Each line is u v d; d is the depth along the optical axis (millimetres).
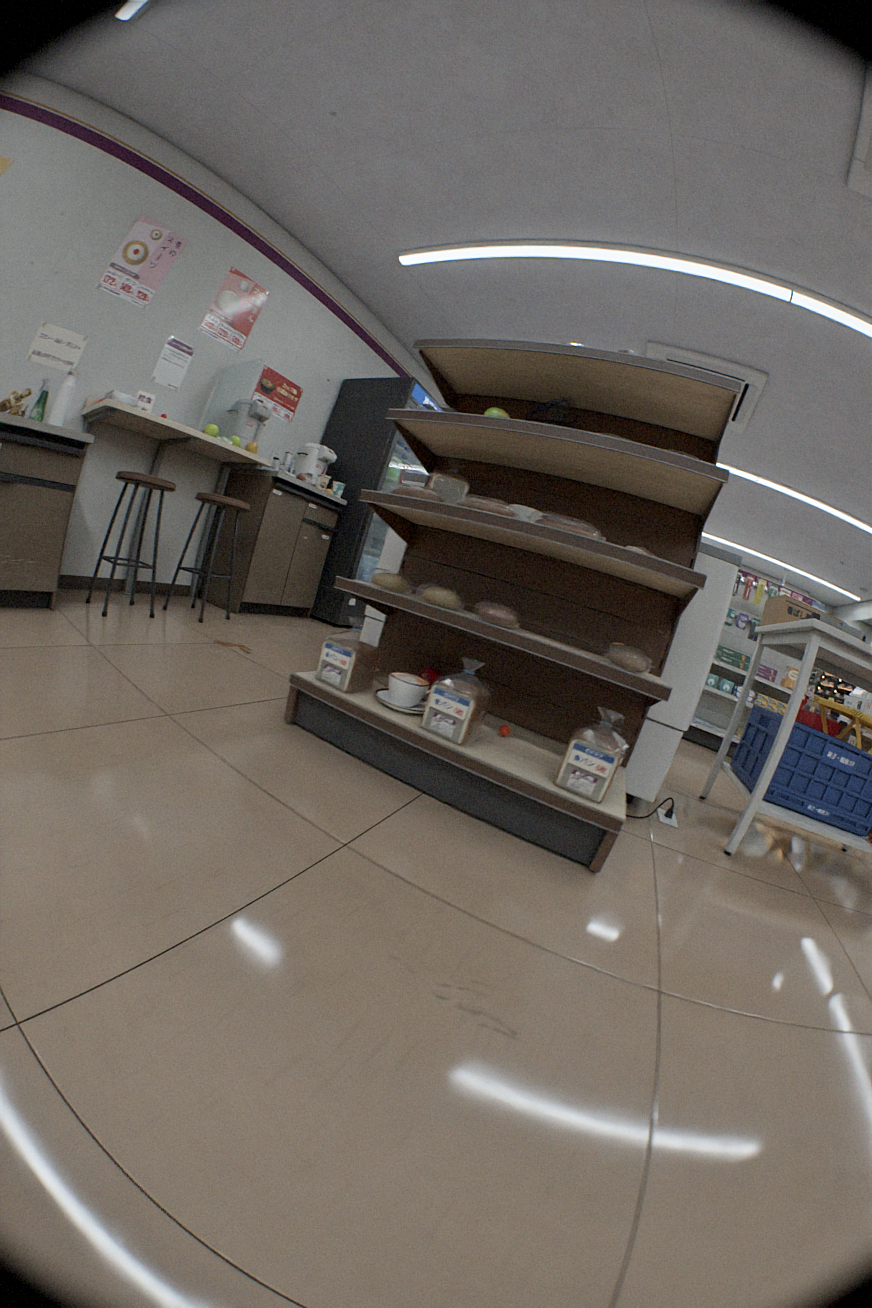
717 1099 279
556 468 1111
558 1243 120
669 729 1173
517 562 1252
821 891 870
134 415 1381
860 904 792
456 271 2065
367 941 506
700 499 909
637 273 1586
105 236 874
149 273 1232
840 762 954
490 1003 446
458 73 488
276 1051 299
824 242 675
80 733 684
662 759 1184
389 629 1440
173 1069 226
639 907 728
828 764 974
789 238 792
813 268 868
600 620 1164
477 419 950
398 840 778
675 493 946
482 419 945
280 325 2163
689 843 1081
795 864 1046
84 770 590
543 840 877
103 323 1202
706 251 1179
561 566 1199
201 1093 216
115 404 1254
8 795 425
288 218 1592
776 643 1229
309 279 2120
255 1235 94
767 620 1344
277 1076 270
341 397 2902
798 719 4522
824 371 1507
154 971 326
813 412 1944
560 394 1083
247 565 2348
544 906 684
